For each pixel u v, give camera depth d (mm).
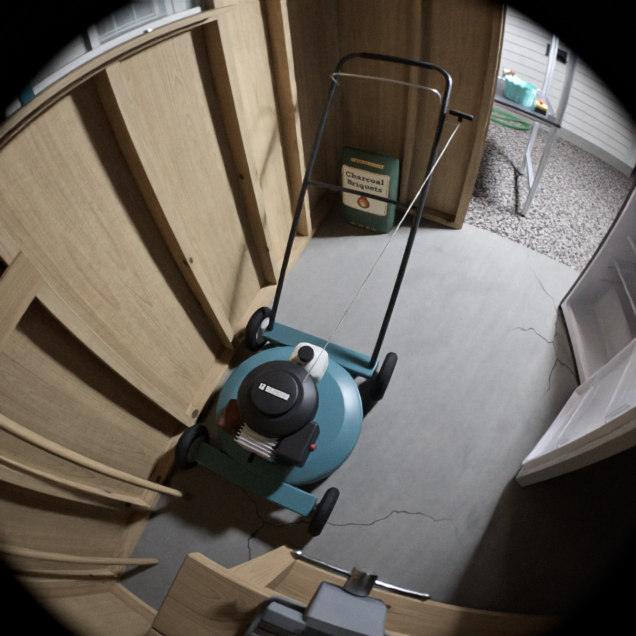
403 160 1568
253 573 537
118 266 786
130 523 1112
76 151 516
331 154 1677
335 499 1043
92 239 671
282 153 1308
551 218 1833
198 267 1024
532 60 1921
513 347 1423
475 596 929
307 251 1752
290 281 1666
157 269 934
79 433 800
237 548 1106
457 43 928
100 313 779
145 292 921
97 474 904
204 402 1357
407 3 837
